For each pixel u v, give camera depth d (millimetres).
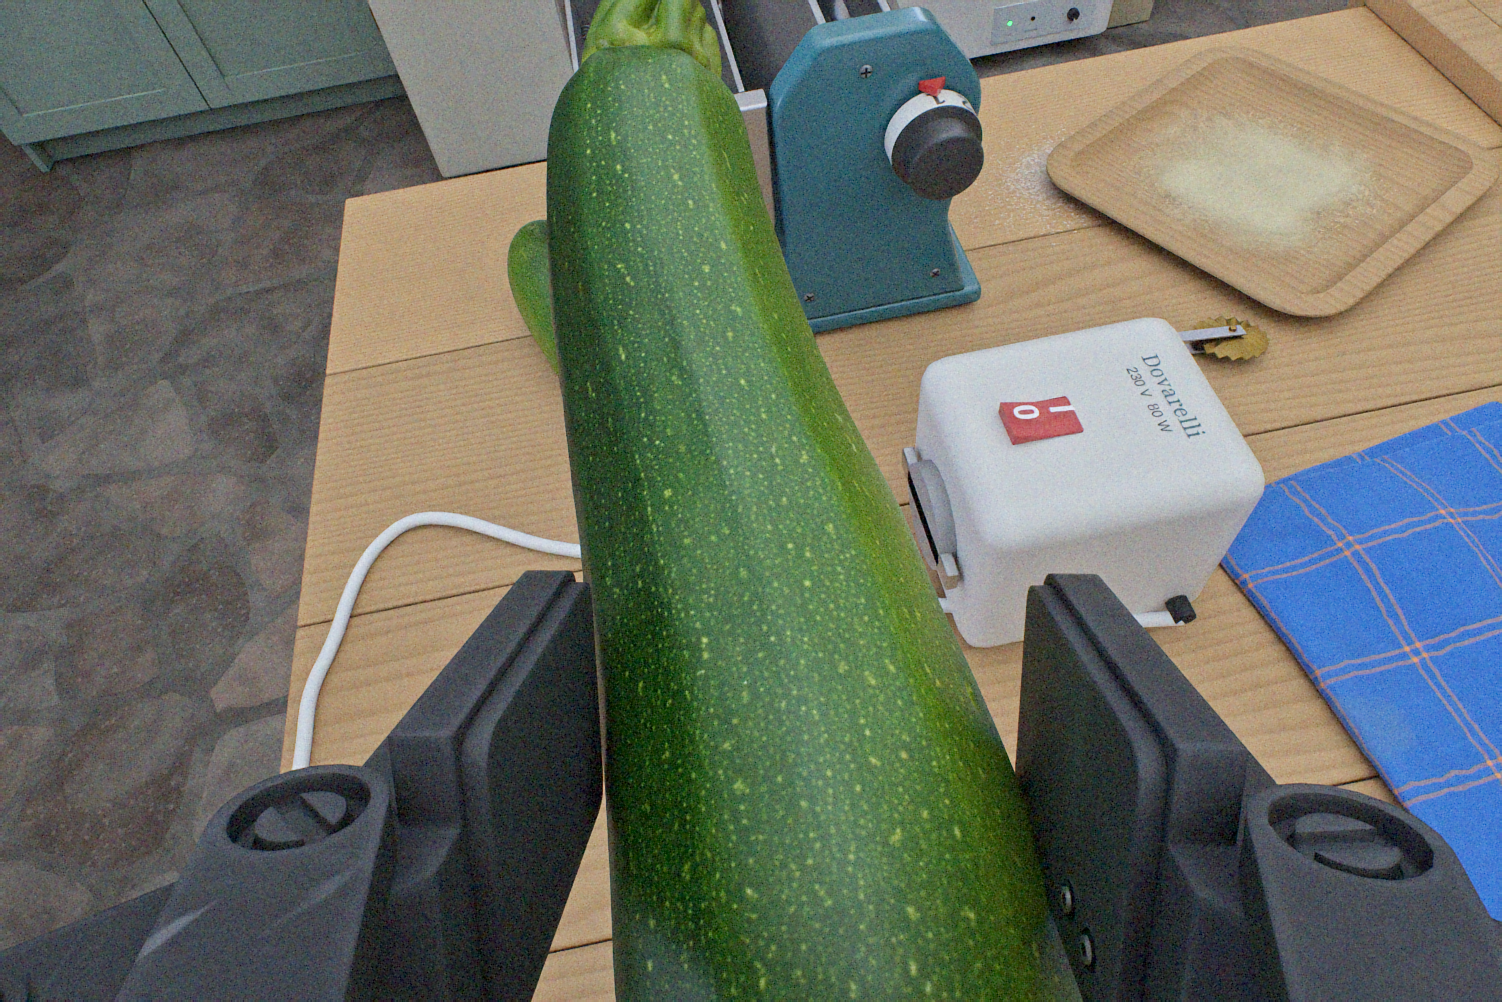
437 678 81
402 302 587
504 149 1893
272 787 70
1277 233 546
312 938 54
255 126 2183
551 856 92
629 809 102
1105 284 540
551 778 92
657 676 104
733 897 89
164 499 1558
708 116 142
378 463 513
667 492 112
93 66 1974
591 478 123
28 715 1352
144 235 1979
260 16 1953
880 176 451
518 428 518
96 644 1408
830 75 404
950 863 90
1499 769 367
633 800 102
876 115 424
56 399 1719
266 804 70
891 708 98
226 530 1511
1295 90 611
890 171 450
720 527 108
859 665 100
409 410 534
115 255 1949
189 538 1509
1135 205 571
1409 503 425
